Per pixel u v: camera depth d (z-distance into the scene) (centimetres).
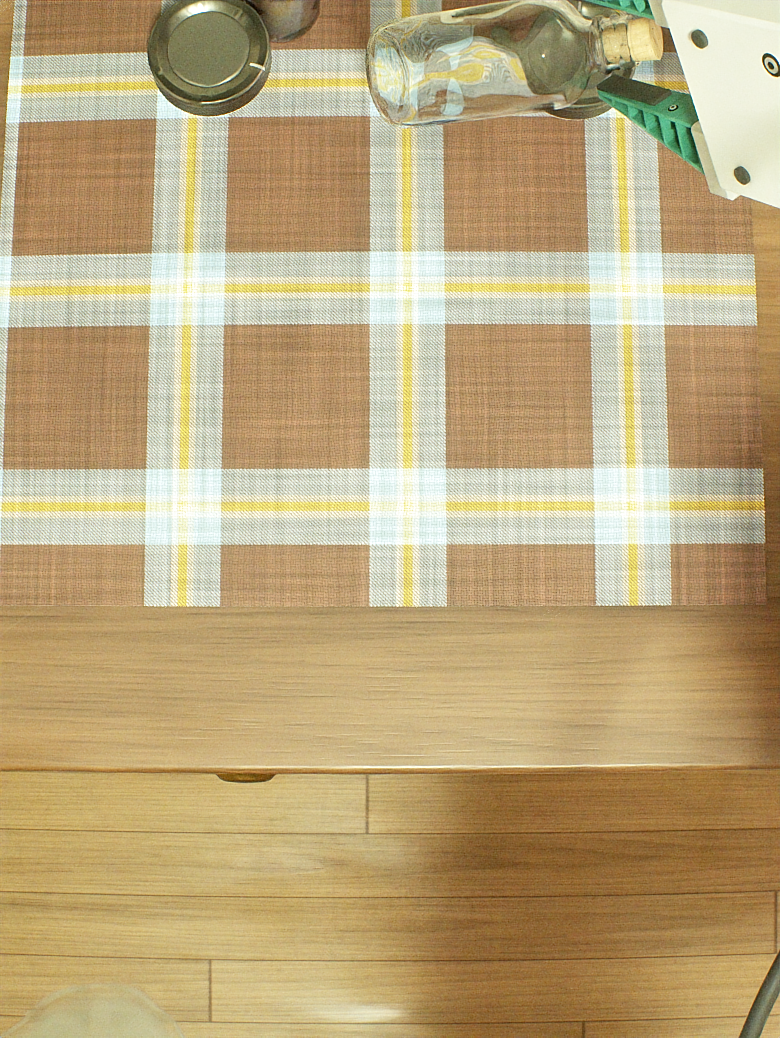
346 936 155.0
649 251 81.1
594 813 156.5
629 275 80.9
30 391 80.2
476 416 80.0
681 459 79.7
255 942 154.9
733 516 79.3
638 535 79.2
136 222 81.3
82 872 155.8
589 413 80.0
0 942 154.8
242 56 77.9
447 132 81.9
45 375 80.3
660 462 79.7
